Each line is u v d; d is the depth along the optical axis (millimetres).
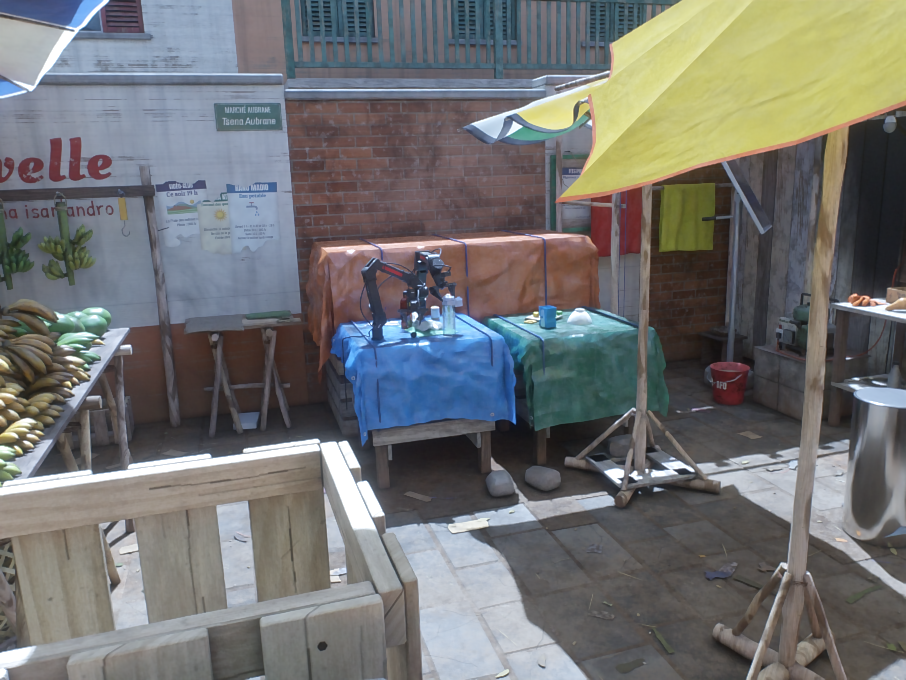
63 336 3242
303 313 5339
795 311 4903
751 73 1652
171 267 5017
